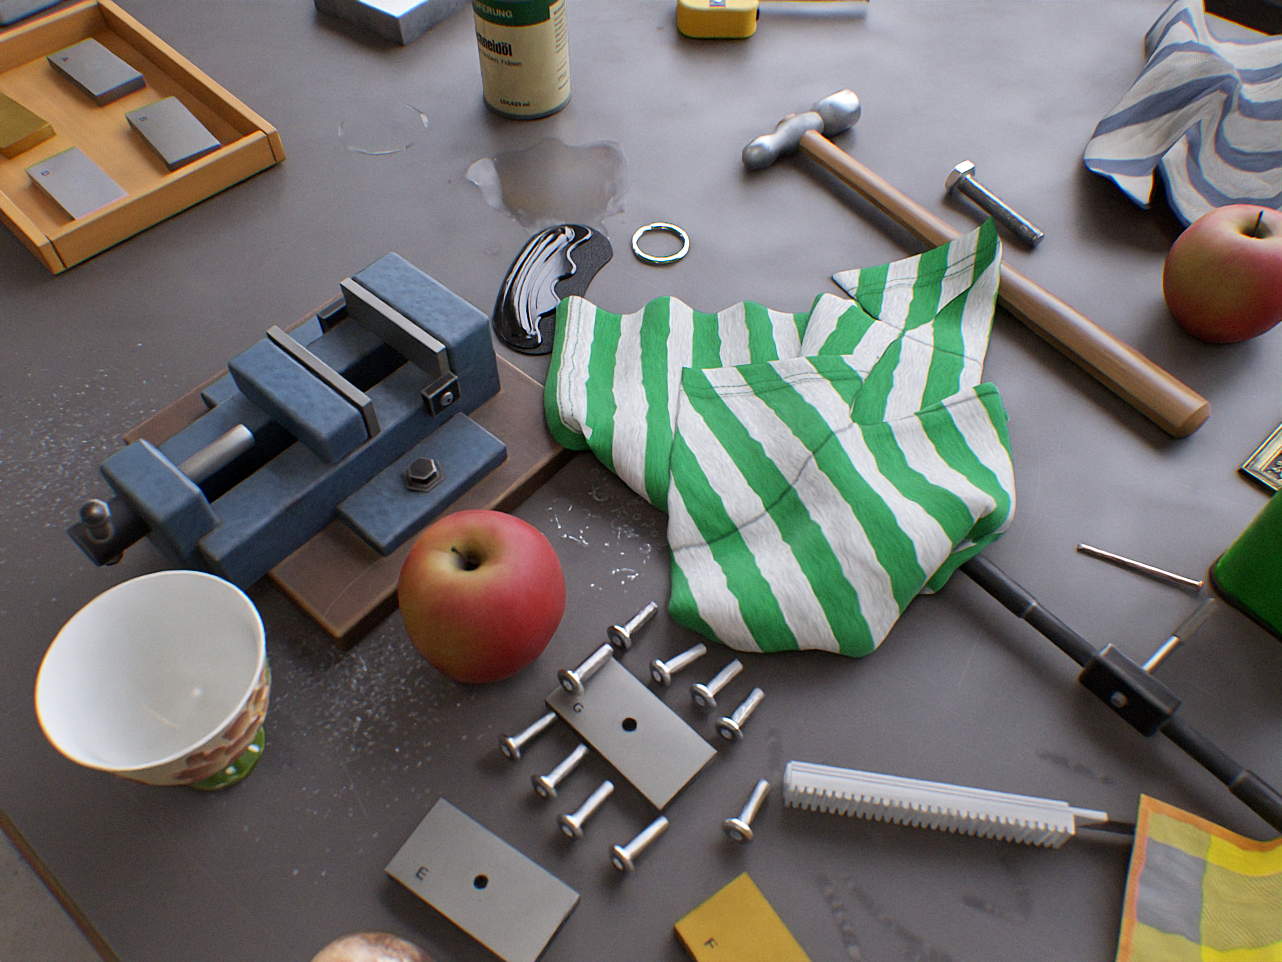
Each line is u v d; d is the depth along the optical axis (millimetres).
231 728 328
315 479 408
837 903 354
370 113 623
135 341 511
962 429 446
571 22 684
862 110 626
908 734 390
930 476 427
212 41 670
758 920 343
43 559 436
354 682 403
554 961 343
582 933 348
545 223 564
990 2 700
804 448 433
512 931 341
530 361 503
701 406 475
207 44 668
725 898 347
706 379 488
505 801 375
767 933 341
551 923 343
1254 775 366
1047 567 434
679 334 501
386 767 382
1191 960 342
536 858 363
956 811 357
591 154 600
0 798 375
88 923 351
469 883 350
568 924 350
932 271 532
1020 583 430
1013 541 442
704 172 590
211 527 393
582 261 544
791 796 365
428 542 376
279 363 419
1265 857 359
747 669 406
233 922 350
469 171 591
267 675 349
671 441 455
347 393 409
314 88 639
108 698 357
